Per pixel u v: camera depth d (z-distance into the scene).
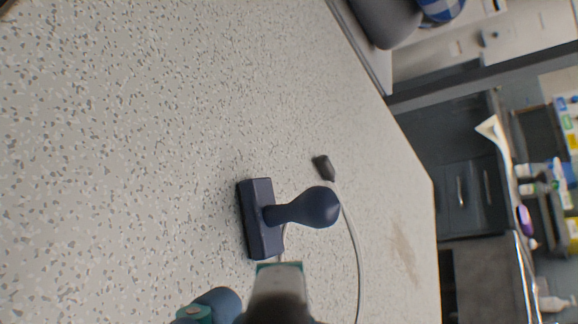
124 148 0.253
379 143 0.663
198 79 0.325
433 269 0.762
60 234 0.209
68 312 0.204
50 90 0.221
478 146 2.513
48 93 0.220
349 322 0.446
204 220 0.297
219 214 0.311
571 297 2.335
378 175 0.626
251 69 0.393
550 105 3.078
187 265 0.275
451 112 2.760
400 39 0.785
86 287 0.214
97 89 0.246
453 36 3.203
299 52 0.489
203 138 0.315
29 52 0.215
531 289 2.372
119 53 0.266
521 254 2.201
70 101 0.230
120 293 0.230
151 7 0.299
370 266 0.526
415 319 0.623
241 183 0.329
